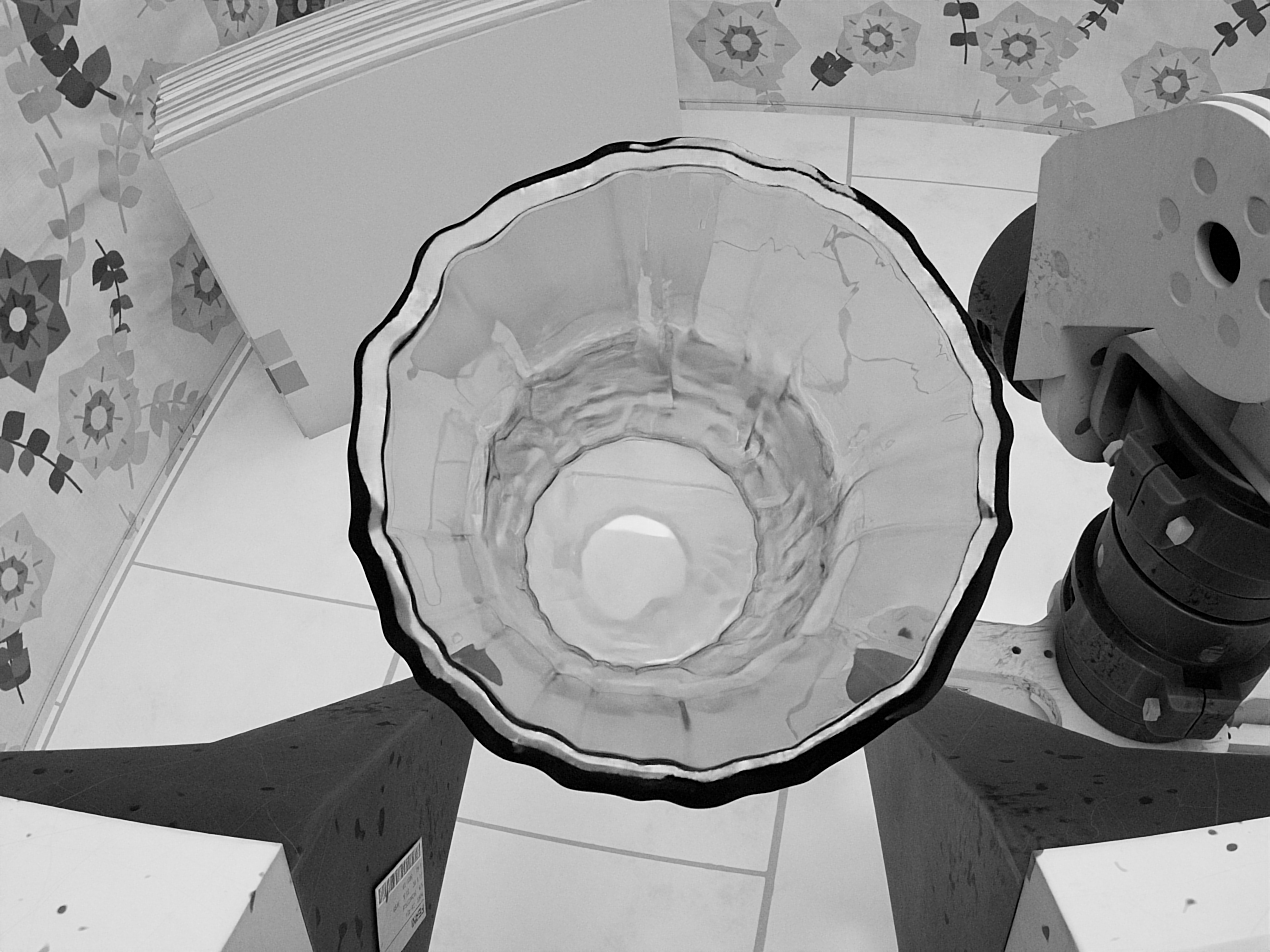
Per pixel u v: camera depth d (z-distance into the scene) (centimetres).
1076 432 22.5
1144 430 18.3
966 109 74.9
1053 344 20.3
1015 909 5.5
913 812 8.4
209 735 47.9
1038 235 19.4
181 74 48.9
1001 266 23.1
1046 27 66.4
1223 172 12.8
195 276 61.1
